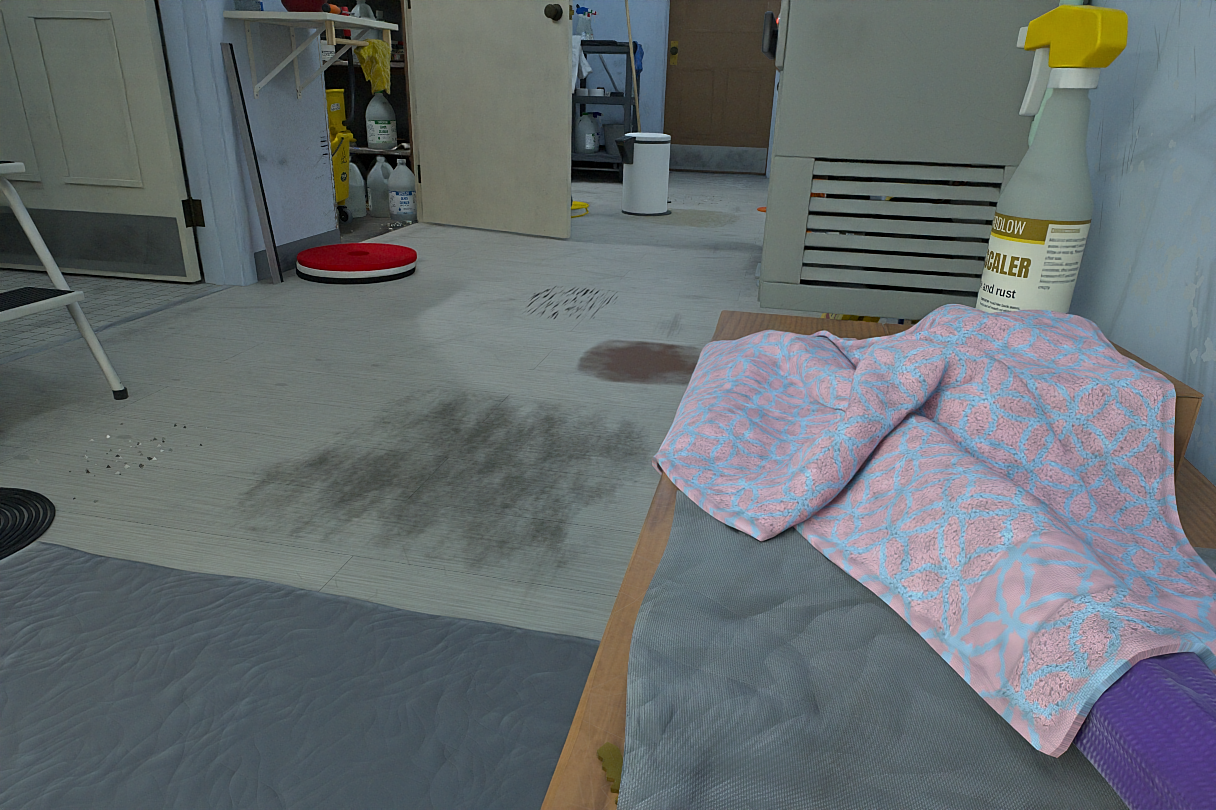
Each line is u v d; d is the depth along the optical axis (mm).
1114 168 747
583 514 1357
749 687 322
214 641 1018
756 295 2846
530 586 1159
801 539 430
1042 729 276
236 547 1235
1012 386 455
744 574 397
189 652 999
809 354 610
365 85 4491
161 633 1031
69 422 1658
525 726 893
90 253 2782
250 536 1266
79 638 1019
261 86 2721
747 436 527
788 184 988
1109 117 773
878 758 290
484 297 2717
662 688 320
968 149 931
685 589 384
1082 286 792
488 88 3679
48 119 2632
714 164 6872
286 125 2918
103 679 953
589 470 1514
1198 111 603
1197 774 235
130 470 1466
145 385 1866
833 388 565
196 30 2482
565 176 3646
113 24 2477
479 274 3042
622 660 337
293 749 860
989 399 457
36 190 2734
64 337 2184
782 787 276
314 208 3142
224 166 2624
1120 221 720
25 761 838
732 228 4214
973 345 516
